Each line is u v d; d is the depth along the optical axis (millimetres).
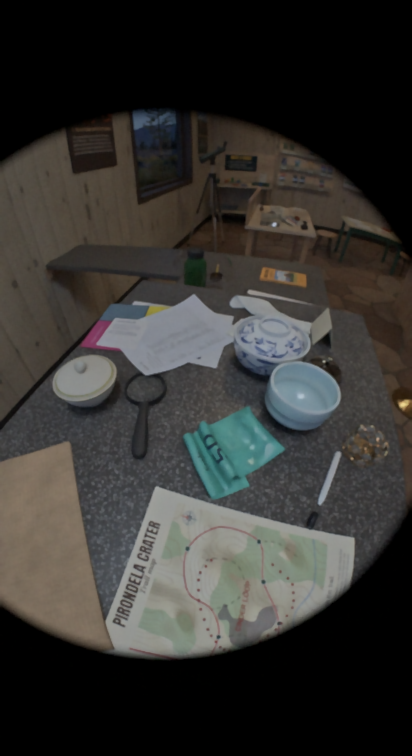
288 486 333
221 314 643
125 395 455
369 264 3167
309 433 389
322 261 3178
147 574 267
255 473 350
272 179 3976
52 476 359
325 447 369
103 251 1528
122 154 1815
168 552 283
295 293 1027
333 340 549
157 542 291
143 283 798
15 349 1443
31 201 1237
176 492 339
